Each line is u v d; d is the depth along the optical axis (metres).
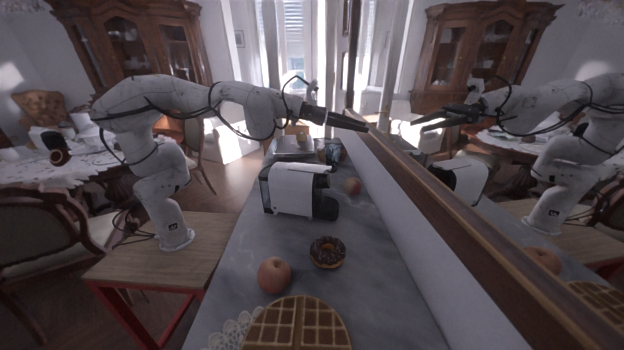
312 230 0.681
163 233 0.766
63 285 1.445
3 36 3.456
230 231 0.893
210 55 3.891
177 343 1.139
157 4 3.141
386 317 0.443
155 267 0.732
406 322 0.435
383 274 0.536
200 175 2.926
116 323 1.229
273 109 0.510
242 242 0.635
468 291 0.350
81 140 1.615
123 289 1.268
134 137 0.593
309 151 1.205
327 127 1.958
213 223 0.939
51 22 3.541
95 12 3.148
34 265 1.058
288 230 0.682
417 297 0.482
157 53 3.432
